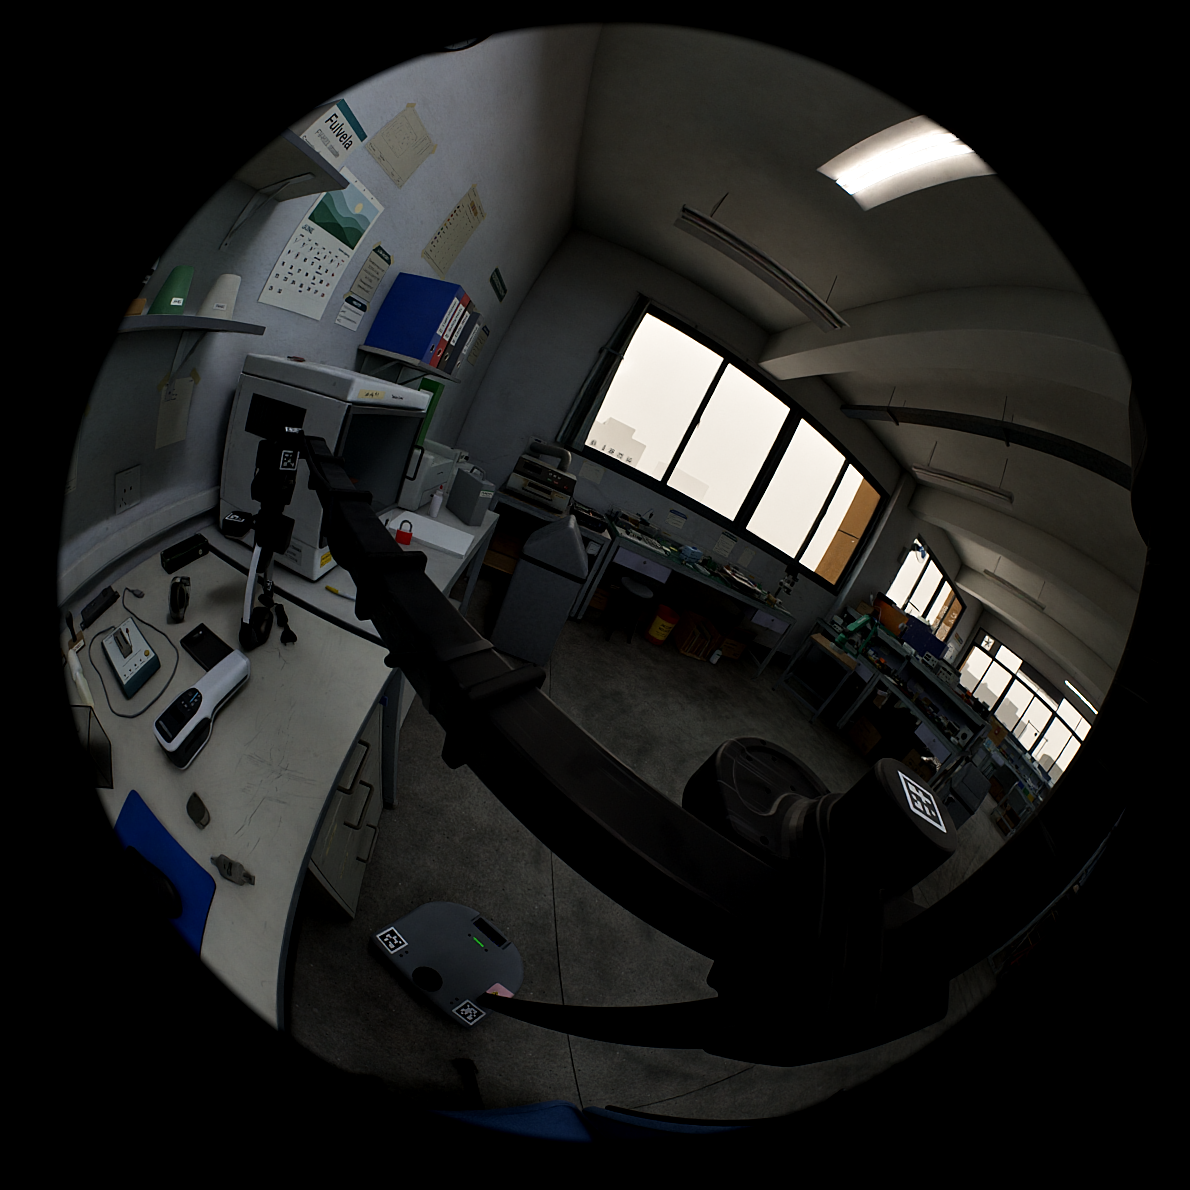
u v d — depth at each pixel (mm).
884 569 3883
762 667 3239
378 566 207
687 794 200
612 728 1803
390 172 300
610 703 2000
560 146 784
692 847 126
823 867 109
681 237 1739
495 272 1472
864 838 109
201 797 128
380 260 612
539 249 1790
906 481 3382
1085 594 894
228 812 152
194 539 359
